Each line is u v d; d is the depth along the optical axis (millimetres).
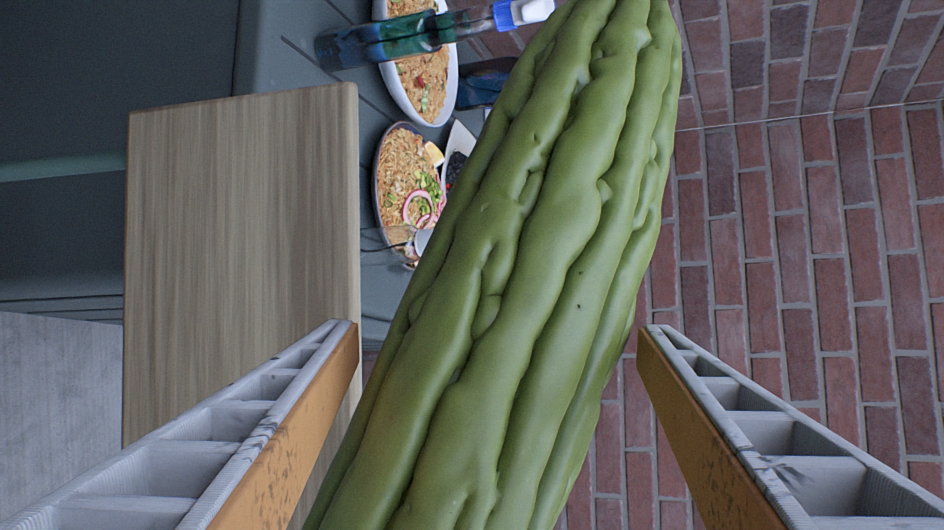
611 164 116
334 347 105
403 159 916
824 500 68
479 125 1320
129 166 549
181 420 77
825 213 1621
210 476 71
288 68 762
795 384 1580
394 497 93
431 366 98
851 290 1573
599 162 112
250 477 66
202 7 780
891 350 1520
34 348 1101
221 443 72
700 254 1717
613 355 107
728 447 72
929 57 1380
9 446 1051
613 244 108
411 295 111
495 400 95
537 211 107
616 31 130
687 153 1774
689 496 1624
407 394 97
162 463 71
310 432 87
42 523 59
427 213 960
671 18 142
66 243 794
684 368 94
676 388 90
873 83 1508
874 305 1549
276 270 504
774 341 1613
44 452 1104
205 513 59
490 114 128
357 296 490
